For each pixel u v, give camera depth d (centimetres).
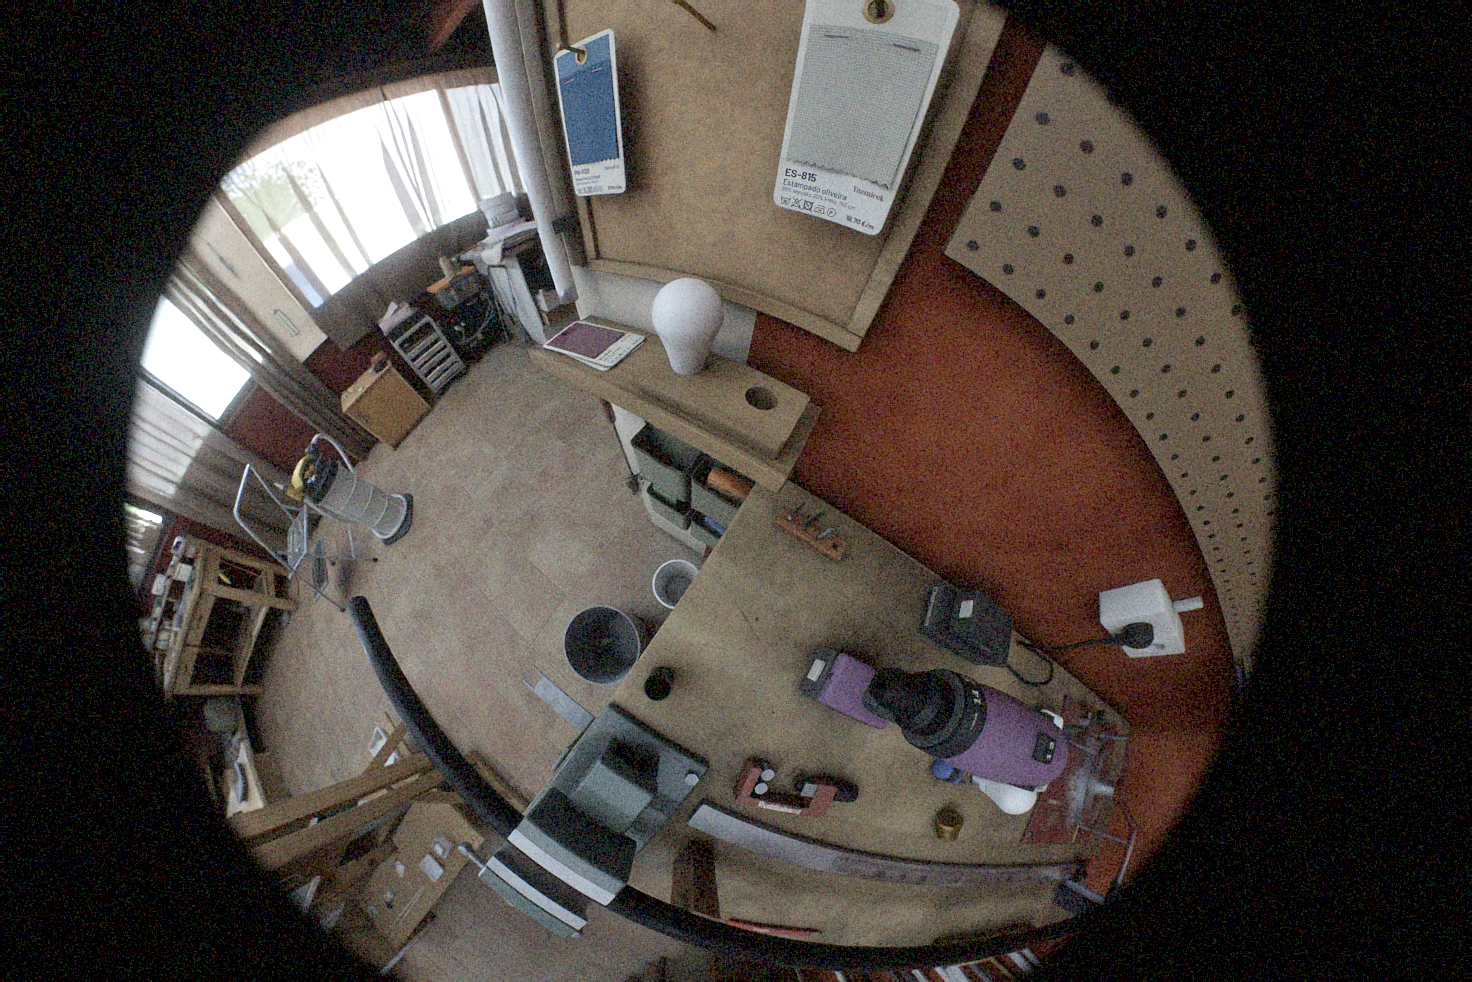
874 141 5.5
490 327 171.2
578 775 19.7
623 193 15.4
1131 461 6.6
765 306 19.4
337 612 84.0
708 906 8.9
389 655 15.5
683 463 55.5
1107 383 5.6
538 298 147.4
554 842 9.7
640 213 16.8
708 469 51.5
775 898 12.7
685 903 9.3
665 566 91.3
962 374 14.7
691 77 5.8
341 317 73.3
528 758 75.3
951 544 28.1
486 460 138.2
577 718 34.5
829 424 27.7
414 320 112.9
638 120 9.2
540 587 110.2
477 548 115.3
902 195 7.9
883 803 18.6
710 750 23.1
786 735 23.9
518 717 83.3
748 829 17.7
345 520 79.2
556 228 18.9
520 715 83.9
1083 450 9.9
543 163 12.7
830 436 29.0
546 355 27.9
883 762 21.4
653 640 28.5
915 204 7.7
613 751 19.9
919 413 19.8
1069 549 14.9
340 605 86.5
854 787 19.2
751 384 23.1
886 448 25.2
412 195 63.5
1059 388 9.4
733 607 30.6
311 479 60.2
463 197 93.4
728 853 16.7
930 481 24.2
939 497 24.7
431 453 139.4
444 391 166.8
